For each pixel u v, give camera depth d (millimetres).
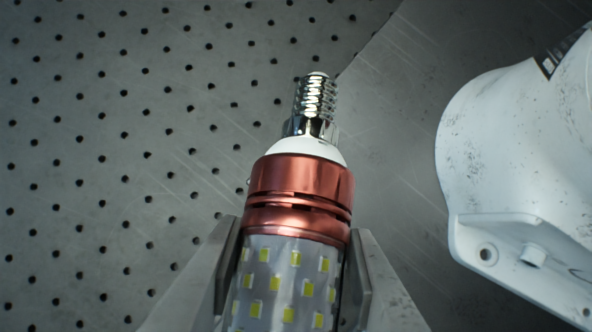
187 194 363
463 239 312
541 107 228
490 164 272
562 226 237
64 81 375
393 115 336
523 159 244
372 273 106
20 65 375
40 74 375
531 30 355
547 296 308
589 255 248
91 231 354
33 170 360
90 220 355
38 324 339
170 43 386
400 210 323
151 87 378
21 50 378
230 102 379
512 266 310
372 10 402
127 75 379
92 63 379
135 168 365
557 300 308
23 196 356
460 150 304
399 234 320
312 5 400
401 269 315
